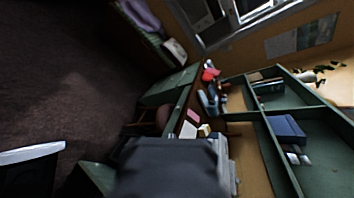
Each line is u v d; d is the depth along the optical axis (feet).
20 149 1.534
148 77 4.257
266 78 3.369
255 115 2.236
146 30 2.701
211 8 2.771
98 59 2.937
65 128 2.034
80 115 2.266
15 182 1.120
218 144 1.422
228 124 2.853
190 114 1.425
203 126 1.527
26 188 1.246
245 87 3.543
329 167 1.401
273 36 3.039
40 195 1.302
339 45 2.863
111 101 2.855
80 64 2.563
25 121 1.712
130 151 0.369
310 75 2.262
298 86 2.206
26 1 2.168
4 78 1.686
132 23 2.529
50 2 2.483
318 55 3.158
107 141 2.499
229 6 2.840
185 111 1.358
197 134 1.410
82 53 2.672
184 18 3.077
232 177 1.730
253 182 1.727
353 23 2.471
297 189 1.136
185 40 3.733
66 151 1.953
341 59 2.669
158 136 3.725
